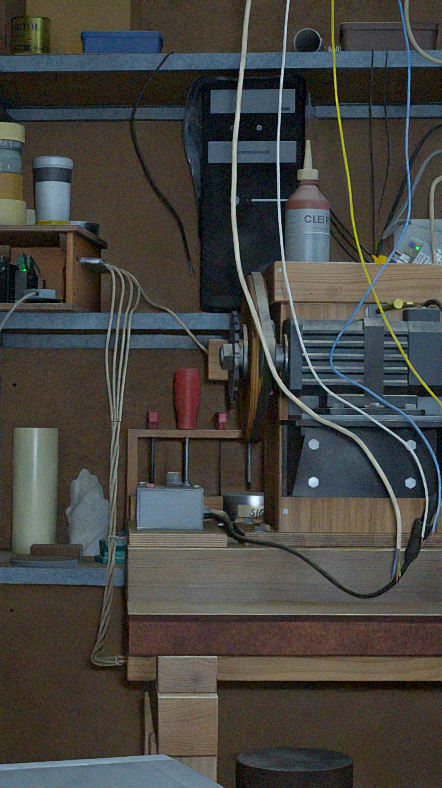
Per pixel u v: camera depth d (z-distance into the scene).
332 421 2.086
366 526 2.284
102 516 3.390
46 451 3.400
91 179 3.509
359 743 3.432
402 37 3.074
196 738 2.000
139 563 2.233
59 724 3.500
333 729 3.438
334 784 3.141
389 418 2.100
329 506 2.281
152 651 2.019
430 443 2.284
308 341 2.127
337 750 3.436
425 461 2.284
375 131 3.446
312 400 2.245
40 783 1.301
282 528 2.277
